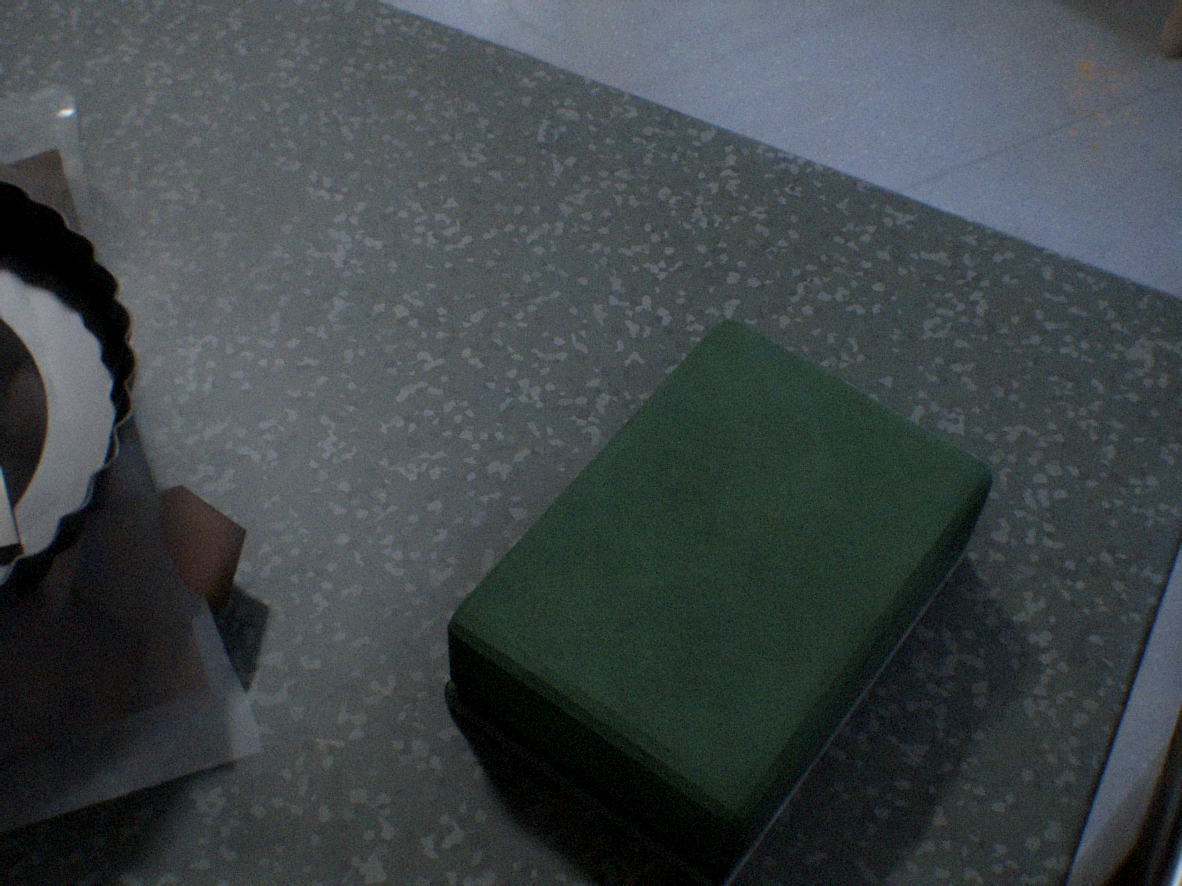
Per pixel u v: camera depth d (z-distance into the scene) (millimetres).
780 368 348
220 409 379
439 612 351
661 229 416
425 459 373
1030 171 1697
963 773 335
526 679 306
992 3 1844
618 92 444
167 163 422
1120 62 1796
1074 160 1708
